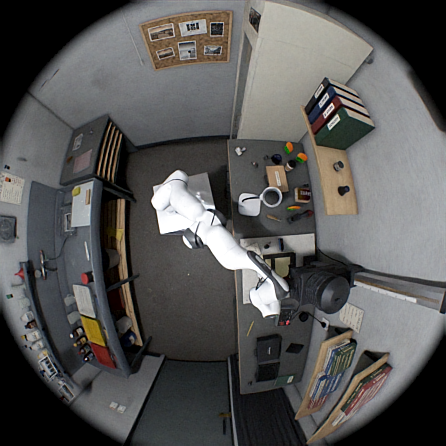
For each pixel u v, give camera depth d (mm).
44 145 701
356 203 667
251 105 795
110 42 351
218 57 773
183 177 808
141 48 535
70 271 1089
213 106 1402
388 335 343
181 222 1164
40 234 788
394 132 328
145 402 826
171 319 1875
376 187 518
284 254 1043
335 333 759
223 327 1899
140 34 402
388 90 250
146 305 1872
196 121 1636
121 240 1678
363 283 516
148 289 1891
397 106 250
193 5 263
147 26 349
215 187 2021
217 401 1041
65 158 1066
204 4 267
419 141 214
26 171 541
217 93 1211
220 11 335
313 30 221
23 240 558
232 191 1110
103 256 1566
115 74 686
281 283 588
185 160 2031
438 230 193
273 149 1148
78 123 1037
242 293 1064
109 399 641
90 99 817
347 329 655
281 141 1157
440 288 132
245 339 1038
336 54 306
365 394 198
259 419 671
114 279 1638
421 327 177
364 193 607
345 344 557
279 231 1105
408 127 243
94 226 1074
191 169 2025
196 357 1840
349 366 482
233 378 1329
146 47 536
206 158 2044
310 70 462
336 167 655
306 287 582
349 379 457
